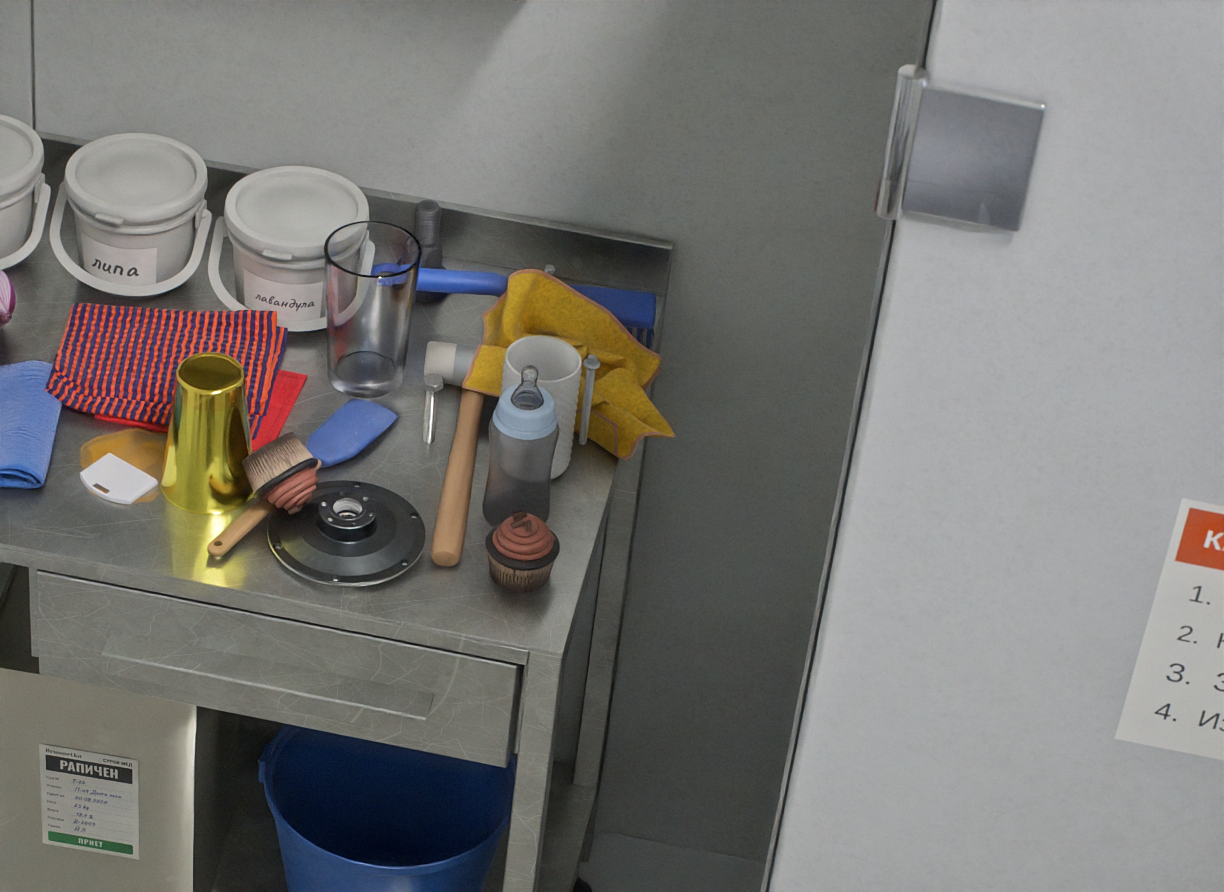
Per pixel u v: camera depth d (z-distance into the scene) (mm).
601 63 3024
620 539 3361
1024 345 1904
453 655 2796
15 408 2936
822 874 2238
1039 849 2177
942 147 1816
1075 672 2065
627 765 3633
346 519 2822
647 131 3064
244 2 3065
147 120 3183
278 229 3021
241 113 3153
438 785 3427
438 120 3109
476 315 3120
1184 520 1963
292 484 2824
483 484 2929
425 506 2900
